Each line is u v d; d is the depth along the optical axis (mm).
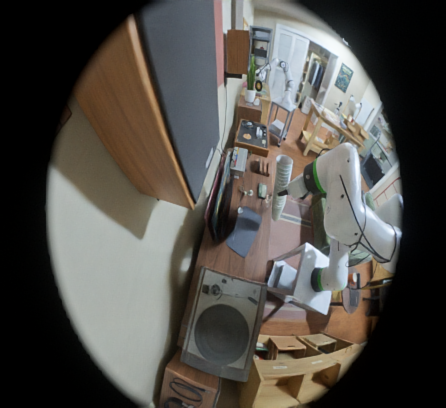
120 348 162
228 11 363
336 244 482
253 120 1284
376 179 1534
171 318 530
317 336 781
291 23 1109
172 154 114
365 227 137
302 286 595
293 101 2767
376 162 1377
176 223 499
